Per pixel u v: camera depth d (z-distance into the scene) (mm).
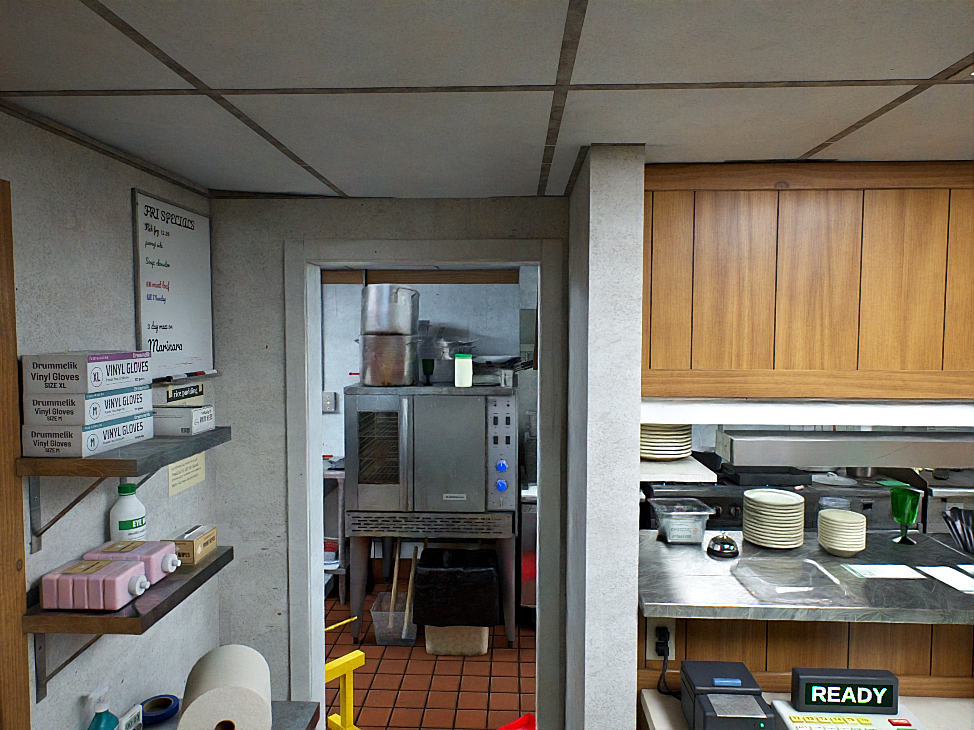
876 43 946
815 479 3977
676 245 1636
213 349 2103
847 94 1154
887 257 1617
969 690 1655
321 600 2274
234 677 1476
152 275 1755
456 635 3672
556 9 844
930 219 1607
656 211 1634
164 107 1249
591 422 1510
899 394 1620
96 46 962
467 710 3164
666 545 1906
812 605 1499
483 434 3641
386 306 3645
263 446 2140
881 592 1574
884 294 1622
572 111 1245
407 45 946
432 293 4688
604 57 995
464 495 3664
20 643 1290
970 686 1654
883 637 1670
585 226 1573
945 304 1617
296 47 953
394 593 4005
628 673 1540
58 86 1124
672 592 1569
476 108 1226
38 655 1353
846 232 1617
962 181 1588
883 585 1617
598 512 1521
